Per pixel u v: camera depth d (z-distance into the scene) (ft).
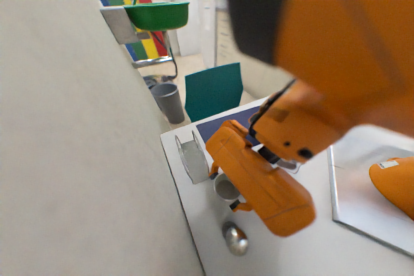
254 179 0.526
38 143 0.182
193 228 0.726
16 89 0.187
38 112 0.203
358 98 0.179
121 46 1.688
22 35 0.241
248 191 0.540
